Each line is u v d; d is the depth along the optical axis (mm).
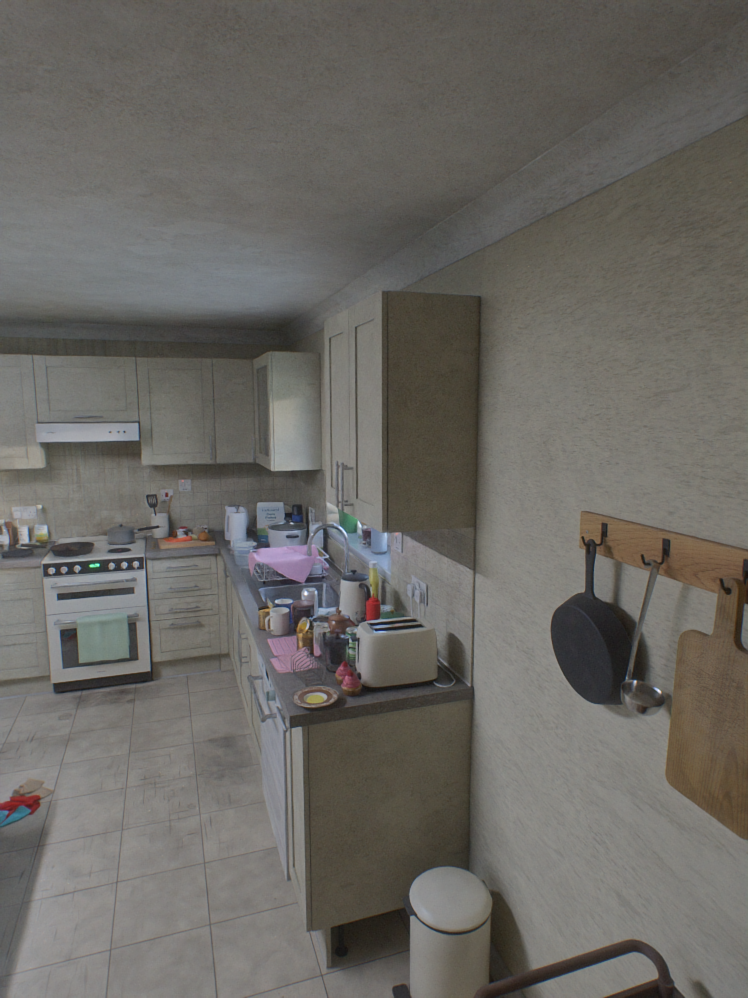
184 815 2888
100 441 4489
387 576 2897
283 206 1811
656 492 1288
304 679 2149
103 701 4015
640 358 1313
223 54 1034
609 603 1443
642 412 1315
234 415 4456
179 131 1320
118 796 3030
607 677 1354
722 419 1128
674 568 1225
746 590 1074
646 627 1334
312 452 3981
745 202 1063
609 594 1442
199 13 926
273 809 2563
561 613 1475
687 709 1146
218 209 1837
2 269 2621
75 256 2400
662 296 1247
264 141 1370
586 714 1544
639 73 1095
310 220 1946
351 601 2631
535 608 1738
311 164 1500
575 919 1630
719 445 1136
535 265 1658
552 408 1617
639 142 1262
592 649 1386
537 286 1654
